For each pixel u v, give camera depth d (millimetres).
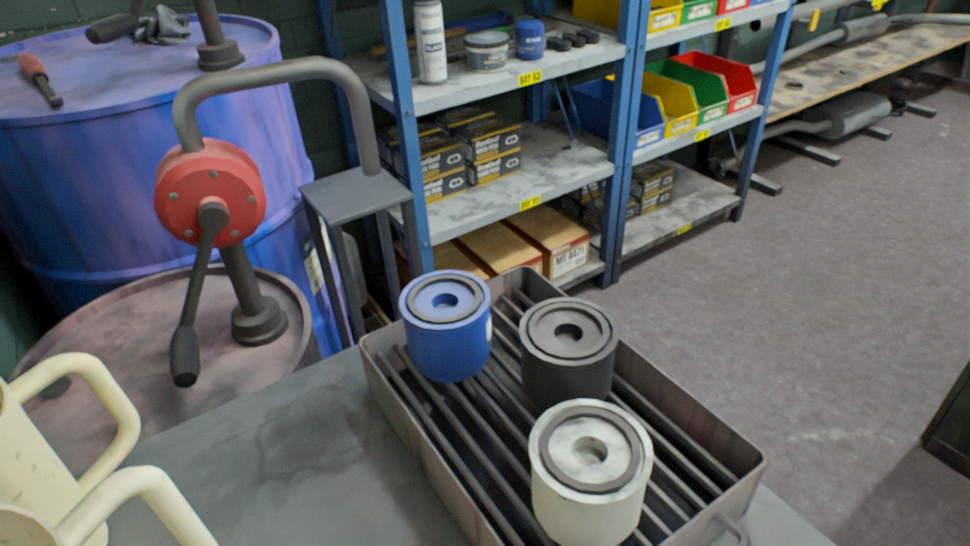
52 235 951
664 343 1871
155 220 961
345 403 573
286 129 1121
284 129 1113
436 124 1783
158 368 797
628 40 1581
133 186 919
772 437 1571
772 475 1480
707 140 2739
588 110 1951
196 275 691
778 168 2761
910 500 1410
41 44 1189
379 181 1150
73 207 916
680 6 1666
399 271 1983
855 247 2236
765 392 1694
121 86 955
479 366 515
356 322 1184
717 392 1702
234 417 565
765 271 2143
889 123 3103
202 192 676
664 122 1899
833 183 2628
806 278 2100
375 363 571
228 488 503
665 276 2146
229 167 677
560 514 366
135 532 474
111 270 991
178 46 1132
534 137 1984
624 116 1718
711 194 2366
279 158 1102
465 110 1812
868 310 1952
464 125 1720
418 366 516
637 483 354
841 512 1394
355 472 510
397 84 1265
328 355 1384
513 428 485
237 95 976
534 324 469
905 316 1921
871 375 1727
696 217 2235
